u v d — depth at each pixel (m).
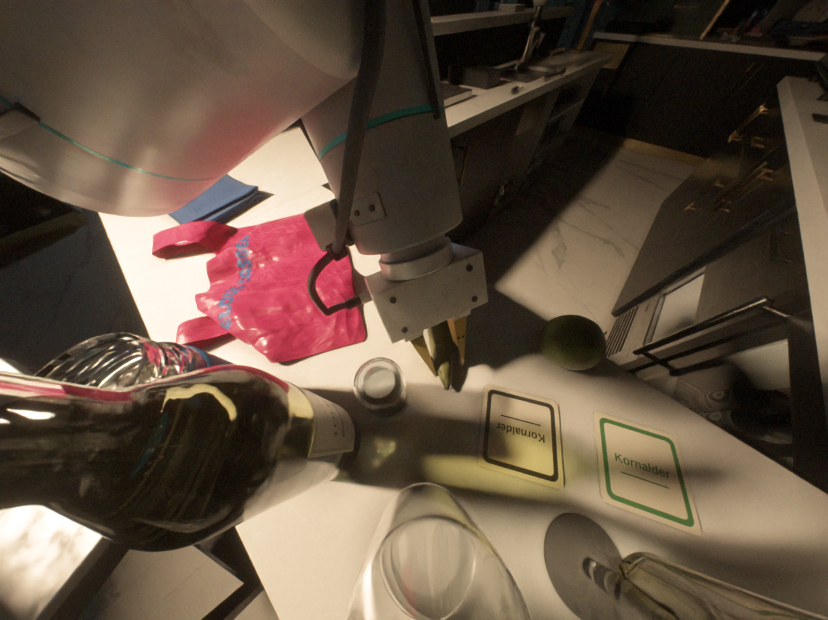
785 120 0.894
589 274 1.561
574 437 0.242
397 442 0.242
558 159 2.558
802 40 1.734
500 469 0.226
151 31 0.050
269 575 0.186
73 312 1.424
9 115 0.070
